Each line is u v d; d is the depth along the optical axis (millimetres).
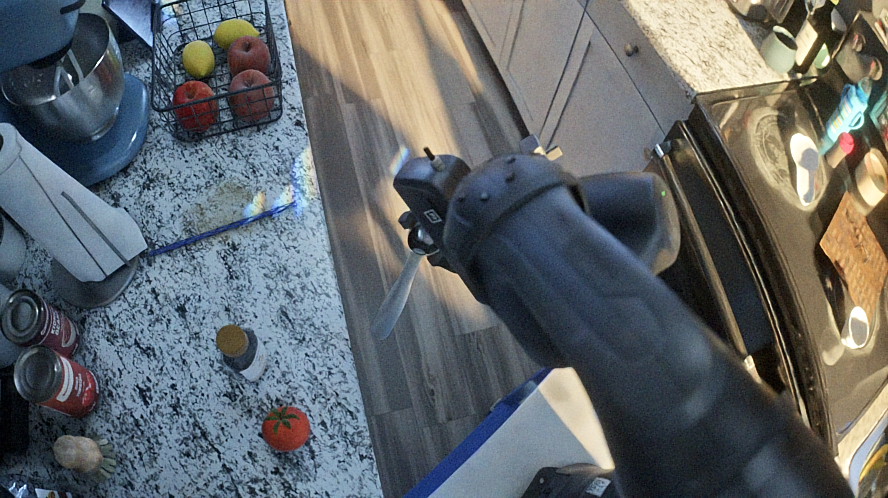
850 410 504
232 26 898
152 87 779
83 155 799
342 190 1859
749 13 961
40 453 584
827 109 840
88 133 757
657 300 219
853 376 535
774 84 875
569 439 717
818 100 854
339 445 598
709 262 799
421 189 528
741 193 783
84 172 786
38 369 545
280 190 789
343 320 684
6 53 607
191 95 822
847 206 692
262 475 580
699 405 176
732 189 808
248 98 803
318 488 570
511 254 303
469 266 342
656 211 359
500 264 307
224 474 580
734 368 183
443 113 2018
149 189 801
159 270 729
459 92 2071
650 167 1044
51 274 729
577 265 263
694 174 889
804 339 607
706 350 187
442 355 1543
